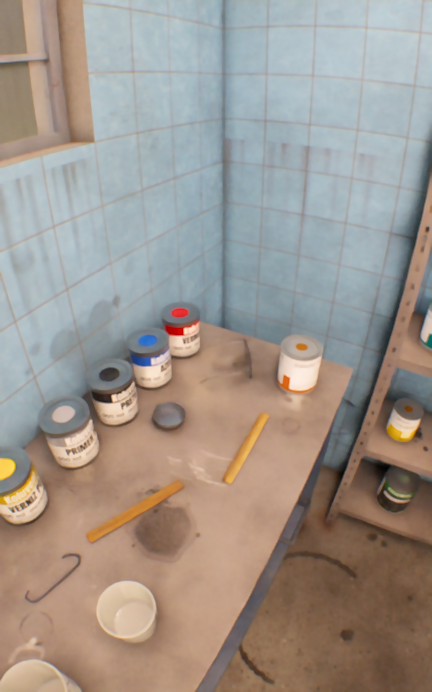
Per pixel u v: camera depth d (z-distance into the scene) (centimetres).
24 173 65.3
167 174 104.2
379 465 166.5
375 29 84.4
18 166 63.6
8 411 78.0
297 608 129.0
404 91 90.1
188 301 136.3
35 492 67.7
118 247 96.0
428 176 99.3
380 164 104.7
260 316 157.6
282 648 116.6
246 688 105.4
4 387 75.6
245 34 101.6
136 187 94.8
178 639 52.6
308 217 125.7
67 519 70.2
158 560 64.1
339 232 122.9
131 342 98.1
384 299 126.7
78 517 70.8
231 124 120.8
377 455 124.8
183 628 54.1
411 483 139.8
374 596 130.0
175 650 51.1
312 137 110.6
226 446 86.1
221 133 122.1
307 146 112.9
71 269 84.1
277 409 95.3
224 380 104.4
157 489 76.8
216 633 53.4
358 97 97.3
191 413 94.6
